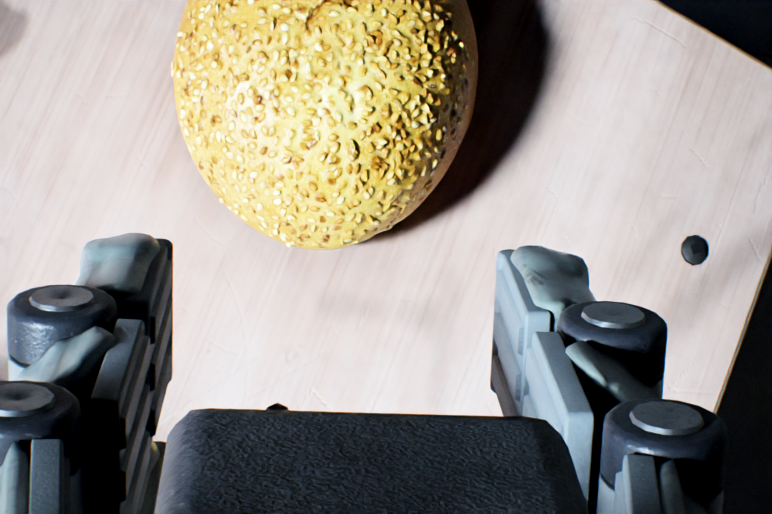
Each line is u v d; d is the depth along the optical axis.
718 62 0.468
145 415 0.235
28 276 0.431
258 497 0.128
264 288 0.439
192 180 0.441
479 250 0.449
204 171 0.428
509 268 0.265
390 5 0.420
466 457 0.136
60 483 0.190
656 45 0.466
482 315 0.446
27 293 0.241
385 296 0.443
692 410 0.212
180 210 0.439
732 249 0.459
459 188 0.451
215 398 0.432
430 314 0.444
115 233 0.436
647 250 0.455
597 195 0.456
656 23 0.467
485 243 0.449
